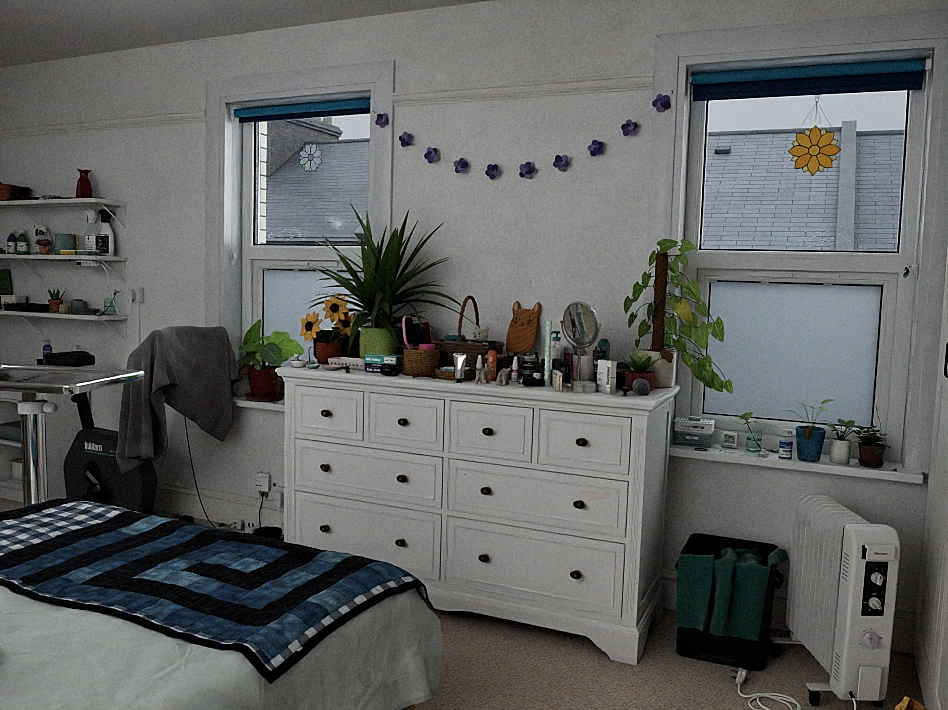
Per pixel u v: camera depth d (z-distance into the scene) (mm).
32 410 3059
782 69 3034
